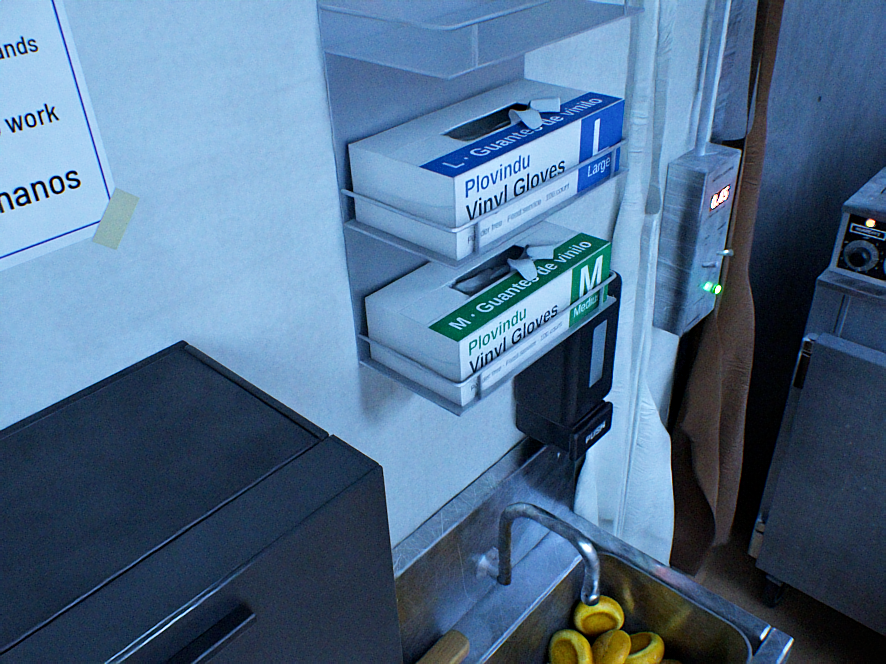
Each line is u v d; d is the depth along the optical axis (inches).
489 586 44.08
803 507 71.54
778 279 70.06
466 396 28.40
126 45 20.05
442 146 25.92
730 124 50.30
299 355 28.56
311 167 25.93
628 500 54.89
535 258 31.46
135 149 21.19
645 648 44.72
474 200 24.72
